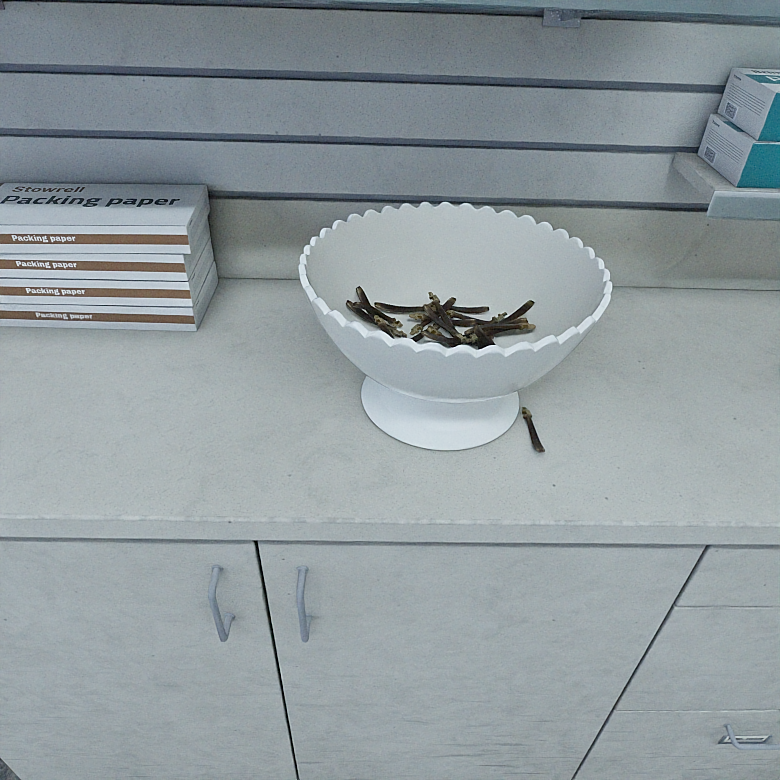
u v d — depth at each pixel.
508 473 0.643
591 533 0.606
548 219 0.878
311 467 0.641
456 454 0.662
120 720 0.919
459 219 0.746
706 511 0.612
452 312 0.733
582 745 0.995
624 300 0.919
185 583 0.697
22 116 0.782
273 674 0.833
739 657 0.819
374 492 0.618
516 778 1.083
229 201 0.856
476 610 0.738
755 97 0.698
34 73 0.751
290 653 0.798
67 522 0.587
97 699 0.875
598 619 0.754
